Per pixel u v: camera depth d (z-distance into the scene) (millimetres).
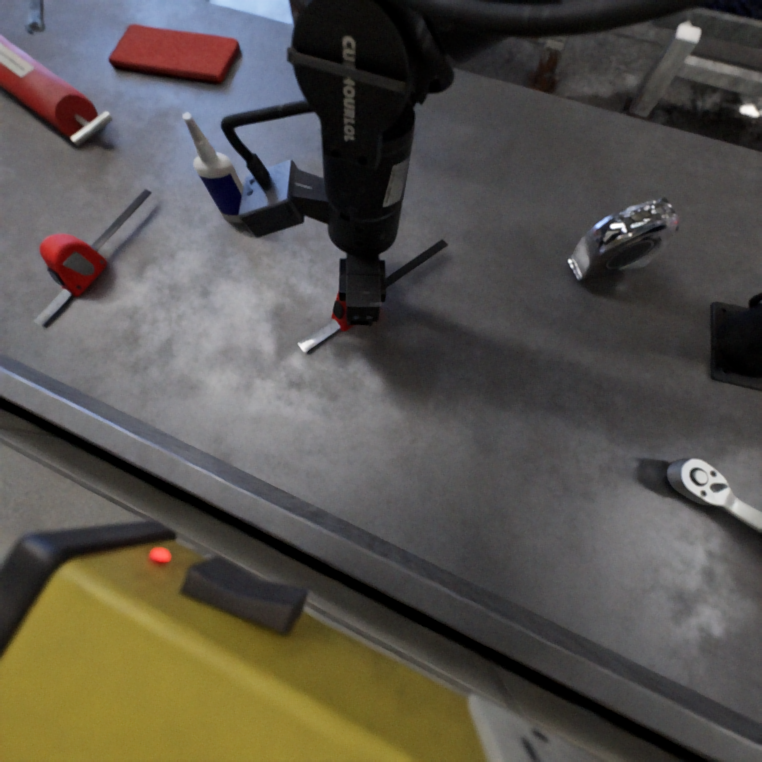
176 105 512
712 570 323
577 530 336
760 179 446
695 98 1687
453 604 233
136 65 525
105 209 462
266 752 68
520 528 337
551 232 432
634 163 459
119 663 72
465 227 438
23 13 583
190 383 389
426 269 422
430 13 128
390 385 382
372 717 75
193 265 433
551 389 376
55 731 69
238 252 437
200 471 263
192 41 534
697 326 391
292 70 526
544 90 1713
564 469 352
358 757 67
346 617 229
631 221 342
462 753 77
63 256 387
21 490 194
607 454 355
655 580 322
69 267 396
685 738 210
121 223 432
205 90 519
